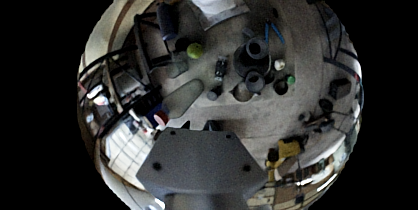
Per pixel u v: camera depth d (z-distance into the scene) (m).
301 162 2.102
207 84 0.427
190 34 0.319
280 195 1.978
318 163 1.907
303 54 0.732
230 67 0.360
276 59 0.290
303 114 1.135
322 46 0.499
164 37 0.279
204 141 0.077
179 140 0.070
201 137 0.083
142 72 1.597
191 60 0.383
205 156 0.057
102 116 1.534
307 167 2.413
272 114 1.311
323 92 0.810
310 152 1.636
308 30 0.508
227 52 0.331
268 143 1.705
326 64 0.591
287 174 3.140
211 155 0.059
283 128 1.395
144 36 1.106
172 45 0.361
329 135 1.073
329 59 0.449
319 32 0.405
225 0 0.168
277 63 0.267
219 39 0.310
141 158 3.325
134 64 1.553
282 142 1.396
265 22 0.226
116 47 0.727
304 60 0.764
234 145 0.076
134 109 1.158
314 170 1.842
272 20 0.211
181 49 0.364
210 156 0.058
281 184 2.583
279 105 1.201
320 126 0.728
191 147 0.064
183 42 0.344
